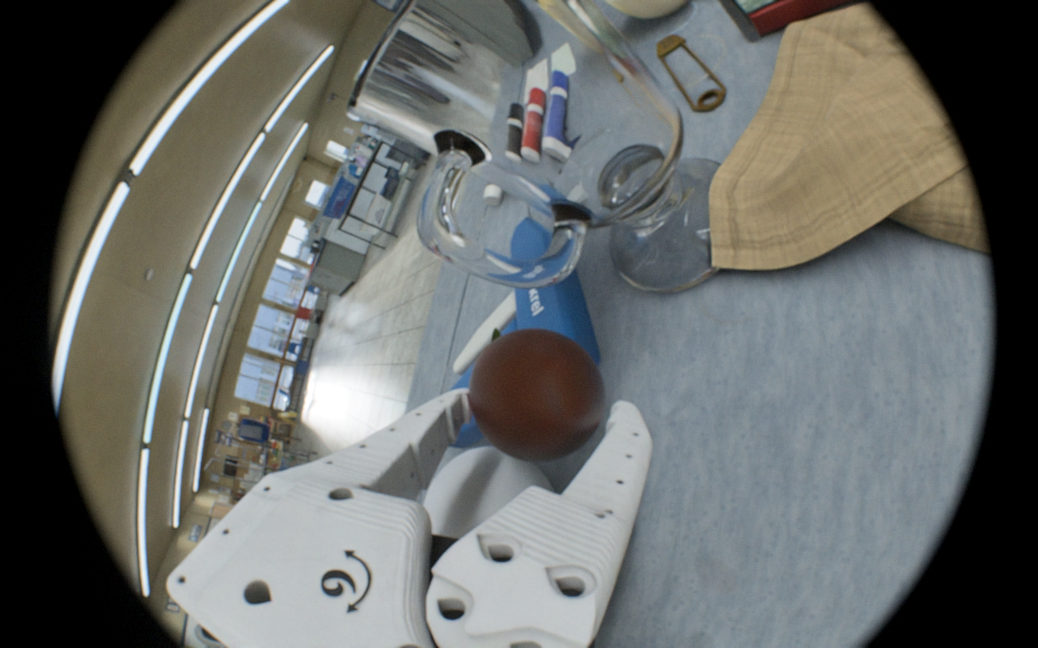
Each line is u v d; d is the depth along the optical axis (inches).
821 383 3.48
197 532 180.06
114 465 70.45
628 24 9.85
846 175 3.02
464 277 12.48
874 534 2.26
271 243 374.51
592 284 7.42
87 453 50.34
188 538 164.51
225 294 240.40
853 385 3.13
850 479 2.78
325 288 295.56
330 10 132.91
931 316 2.42
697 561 3.87
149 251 80.67
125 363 78.88
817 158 3.28
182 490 189.42
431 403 3.97
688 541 4.11
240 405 331.04
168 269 103.95
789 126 4.51
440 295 13.68
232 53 72.25
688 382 5.07
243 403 333.89
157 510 122.54
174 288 117.72
